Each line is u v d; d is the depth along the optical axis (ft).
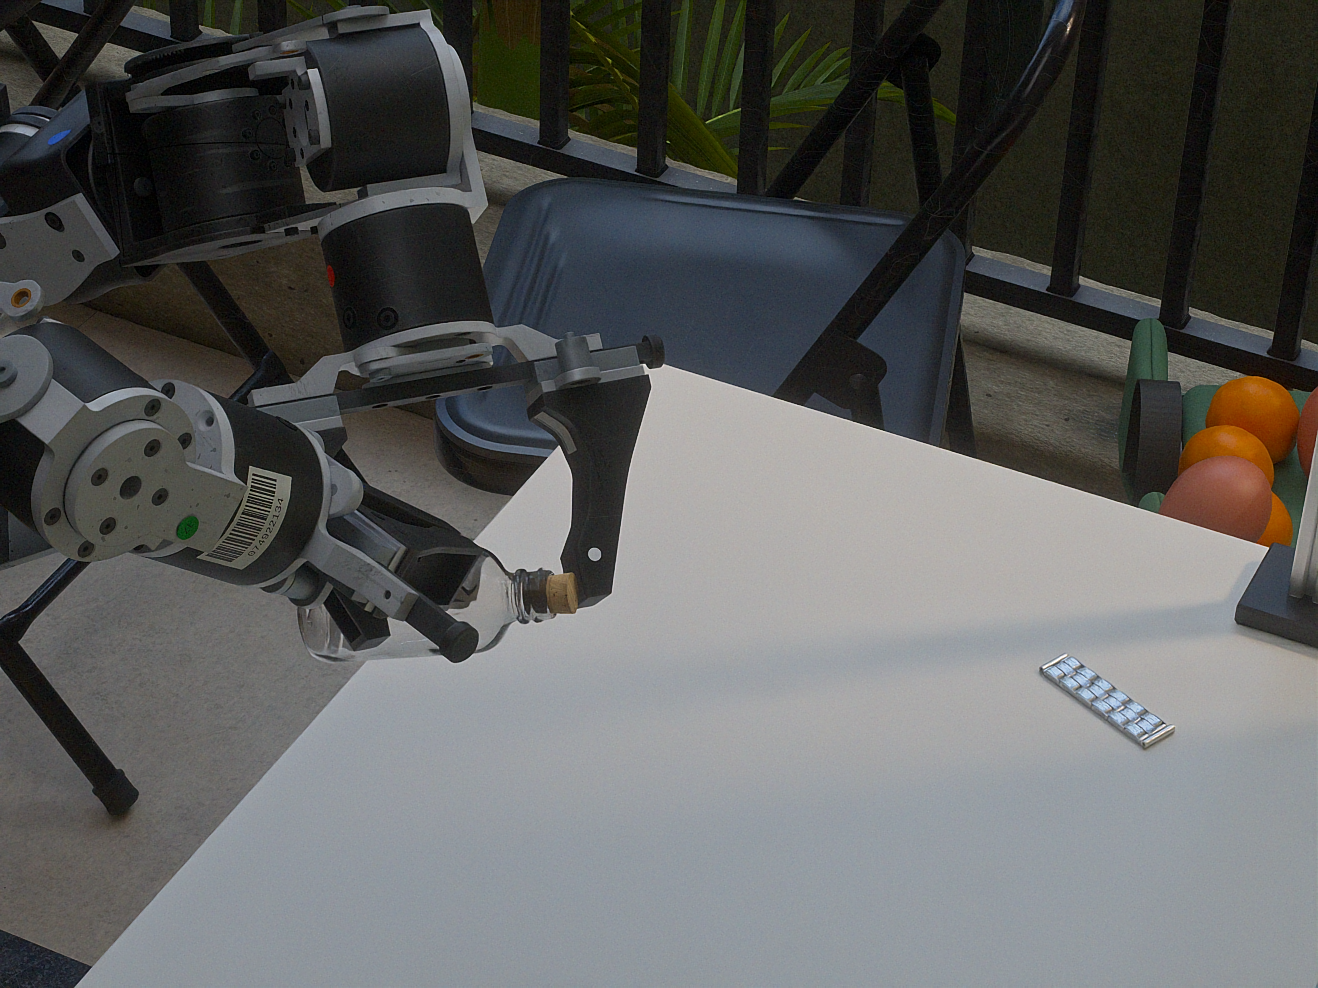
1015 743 5.155
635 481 5.673
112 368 3.239
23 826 8.323
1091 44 8.549
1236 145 22.323
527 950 4.758
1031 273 9.086
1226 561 5.545
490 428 7.242
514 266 7.764
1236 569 5.529
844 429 5.816
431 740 5.117
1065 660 5.306
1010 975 4.748
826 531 5.577
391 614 3.433
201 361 9.990
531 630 5.341
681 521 5.586
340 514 3.495
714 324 7.630
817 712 5.200
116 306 10.158
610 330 7.596
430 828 4.957
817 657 5.309
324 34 4.097
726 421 5.824
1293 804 5.062
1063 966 4.766
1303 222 8.543
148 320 10.121
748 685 5.247
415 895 4.841
